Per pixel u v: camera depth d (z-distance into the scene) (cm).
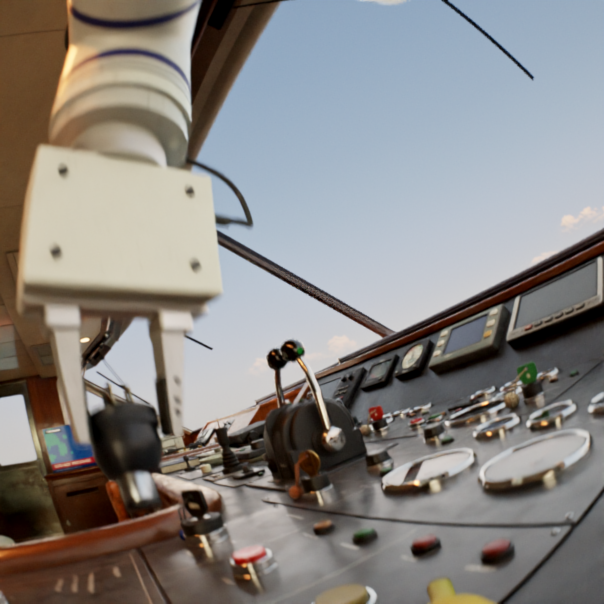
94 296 20.2
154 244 22.0
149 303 22.5
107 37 21.6
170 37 24.2
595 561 11.8
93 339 299.9
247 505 47.8
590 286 72.4
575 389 47.7
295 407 59.9
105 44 21.7
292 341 62.4
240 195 31.5
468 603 9.7
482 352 93.6
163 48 23.7
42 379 343.3
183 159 27.4
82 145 21.5
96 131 21.7
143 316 23.2
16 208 134.9
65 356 18.5
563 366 69.6
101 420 19.0
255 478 67.5
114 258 20.2
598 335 65.9
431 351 117.5
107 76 20.9
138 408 20.2
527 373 52.8
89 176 20.4
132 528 36.1
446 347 107.3
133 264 20.8
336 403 62.1
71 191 19.5
